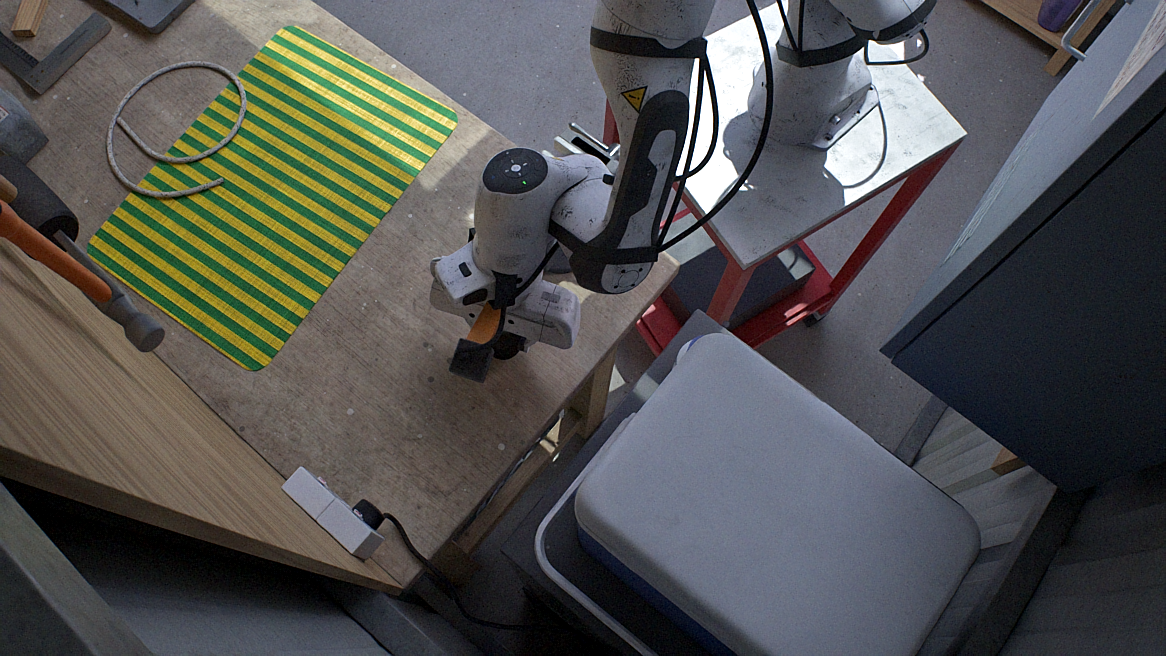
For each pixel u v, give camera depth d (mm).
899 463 857
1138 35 693
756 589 809
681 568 816
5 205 573
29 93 1352
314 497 951
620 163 868
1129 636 708
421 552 1093
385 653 899
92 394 513
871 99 1361
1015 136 2393
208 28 1398
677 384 884
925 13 989
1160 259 604
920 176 1472
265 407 1160
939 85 2453
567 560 1145
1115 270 645
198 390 1168
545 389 1174
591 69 2453
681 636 1110
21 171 751
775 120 1310
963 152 2369
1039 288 725
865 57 1392
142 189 1272
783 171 1319
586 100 2413
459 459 1138
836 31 1131
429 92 1350
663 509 837
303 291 1222
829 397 2102
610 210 899
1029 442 921
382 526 1104
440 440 1147
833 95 1254
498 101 2409
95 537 516
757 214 1291
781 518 834
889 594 808
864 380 2119
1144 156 548
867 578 813
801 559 820
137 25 1402
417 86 1355
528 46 2481
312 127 1323
